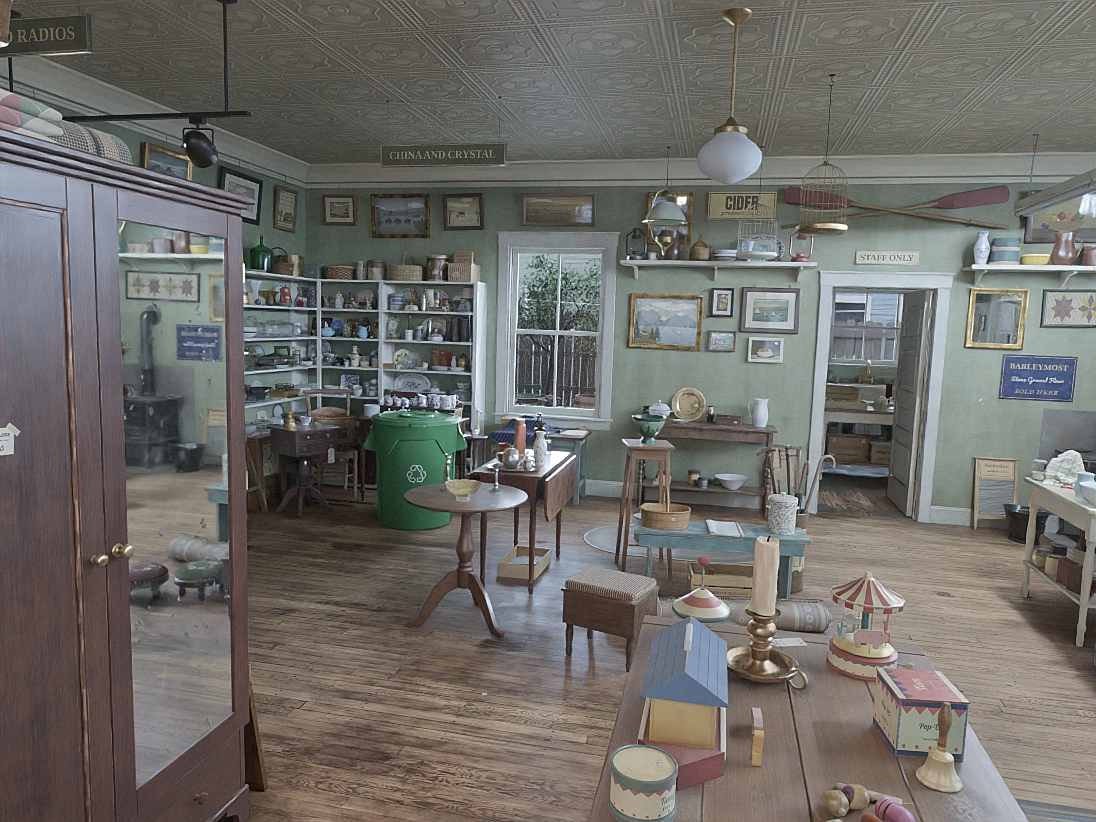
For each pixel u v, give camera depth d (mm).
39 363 1597
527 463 4534
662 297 6888
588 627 3640
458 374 7413
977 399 6415
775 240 6128
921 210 6358
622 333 7018
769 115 5214
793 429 6771
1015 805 1416
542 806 2562
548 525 6110
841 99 4803
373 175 7355
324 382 7740
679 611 2066
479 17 3684
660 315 6914
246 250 6694
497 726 3059
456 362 7315
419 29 3862
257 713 3100
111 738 1847
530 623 4114
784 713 1729
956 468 6508
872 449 8318
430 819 2478
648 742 1500
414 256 7386
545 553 5186
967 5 3378
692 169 6686
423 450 5758
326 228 7559
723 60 4170
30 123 1610
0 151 1494
